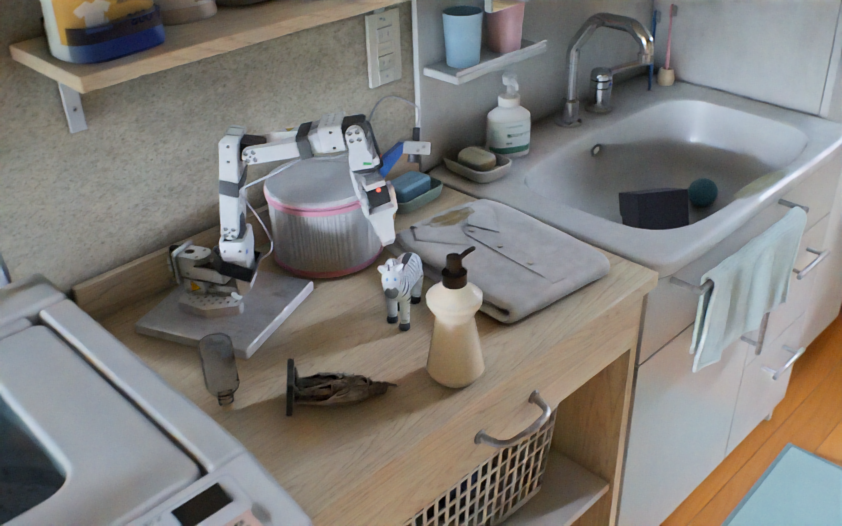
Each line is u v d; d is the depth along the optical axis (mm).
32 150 1067
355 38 1376
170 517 711
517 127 1602
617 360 1386
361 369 1098
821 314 2303
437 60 1510
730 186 1835
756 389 1920
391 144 1525
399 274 1112
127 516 708
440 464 1057
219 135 1260
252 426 1012
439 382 1055
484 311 1184
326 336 1161
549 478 1539
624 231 1383
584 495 1503
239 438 995
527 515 1468
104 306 1209
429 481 1053
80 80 877
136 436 788
